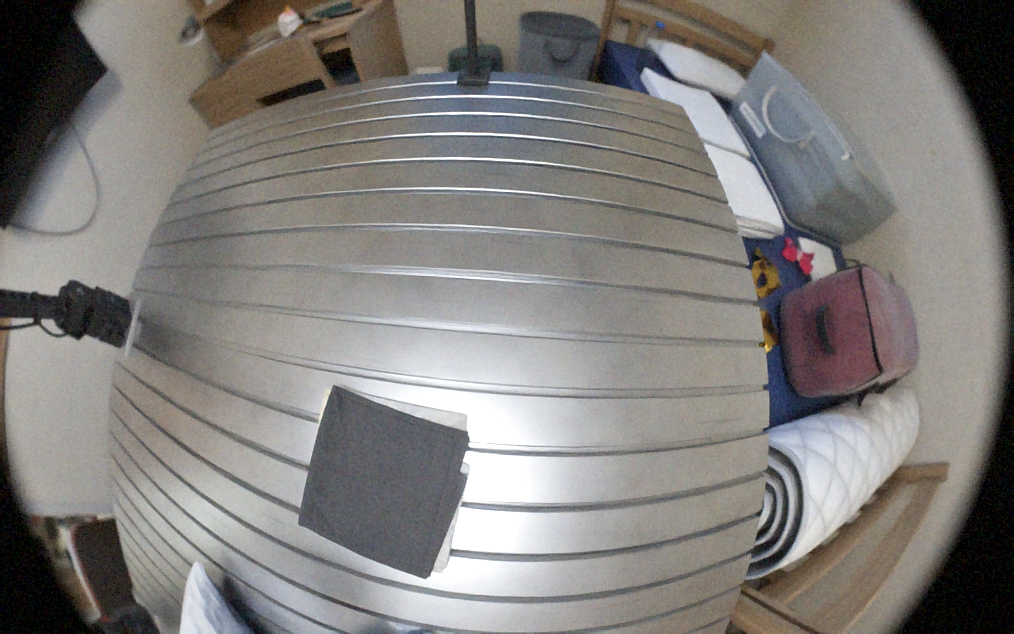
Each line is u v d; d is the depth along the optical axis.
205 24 0.467
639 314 0.298
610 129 0.407
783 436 0.301
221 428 0.259
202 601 0.101
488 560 0.217
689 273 0.315
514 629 0.184
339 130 0.408
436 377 0.278
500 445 0.268
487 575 0.211
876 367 0.210
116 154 0.360
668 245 0.328
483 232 0.344
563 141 0.389
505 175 0.360
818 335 0.337
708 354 0.282
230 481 0.226
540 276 0.314
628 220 0.339
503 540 0.225
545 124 0.399
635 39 0.970
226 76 0.647
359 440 0.245
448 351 0.287
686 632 0.161
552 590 0.203
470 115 0.414
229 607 0.130
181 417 0.246
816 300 0.369
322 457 0.232
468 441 0.254
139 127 0.433
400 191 0.360
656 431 0.257
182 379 0.265
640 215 0.342
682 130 0.420
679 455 0.247
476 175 0.360
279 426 0.256
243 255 0.329
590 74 1.246
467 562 0.216
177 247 0.344
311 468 0.224
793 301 0.443
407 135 0.394
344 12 0.690
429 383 0.288
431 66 1.304
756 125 0.635
